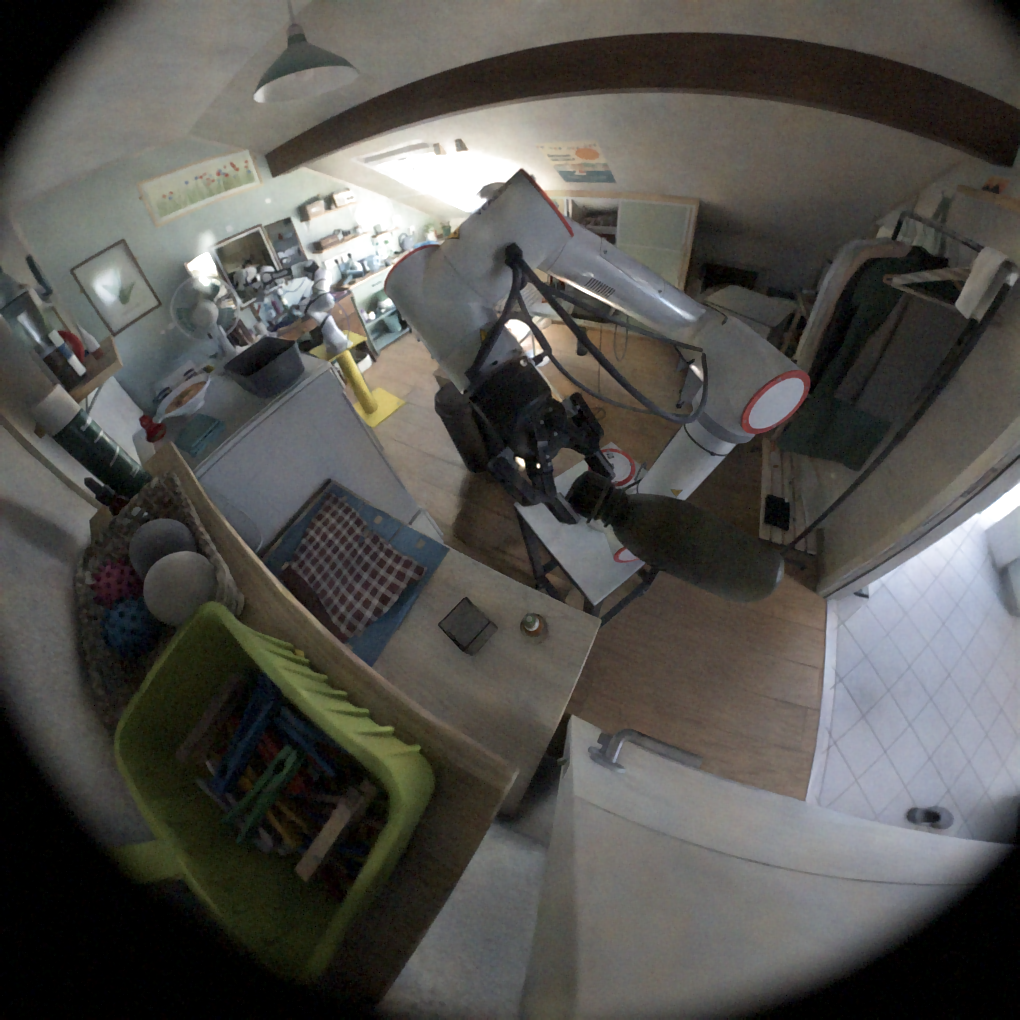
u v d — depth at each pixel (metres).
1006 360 0.562
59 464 0.265
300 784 0.110
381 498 1.204
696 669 1.208
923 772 0.655
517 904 0.187
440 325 0.282
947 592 1.182
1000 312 0.585
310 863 0.078
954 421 0.773
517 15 0.740
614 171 1.938
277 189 1.968
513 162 2.021
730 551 0.262
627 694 1.167
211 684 0.146
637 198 2.212
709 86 0.812
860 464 1.256
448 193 3.014
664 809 0.220
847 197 1.357
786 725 0.979
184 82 0.650
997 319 0.549
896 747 0.777
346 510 0.837
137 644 0.154
